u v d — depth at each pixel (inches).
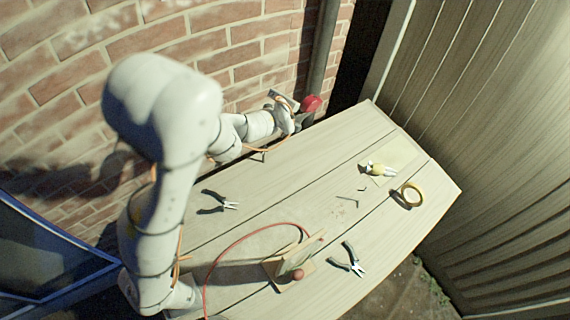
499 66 24.85
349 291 28.32
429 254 55.23
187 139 7.60
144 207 9.58
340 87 96.72
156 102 6.88
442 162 42.36
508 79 24.25
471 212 39.34
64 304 43.30
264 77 33.58
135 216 9.89
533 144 23.72
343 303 27.41
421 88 39.85
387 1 73.65
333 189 36.74
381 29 83.42
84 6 13.54
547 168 22.42
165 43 21.49
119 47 18.56
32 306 38.58
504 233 32.77
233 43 26.38
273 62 32.35
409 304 51.86
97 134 23.53
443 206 35.77
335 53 38.34
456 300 49.81
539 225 25.34
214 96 7.90
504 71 24.38
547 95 19.39
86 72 17.87
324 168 38.74
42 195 22.47
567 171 19.06
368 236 32.73
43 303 41.46
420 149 42.37
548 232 23.58
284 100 23.75
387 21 37.95
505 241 32.95
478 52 26.98
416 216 34.66
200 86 7.42
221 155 19.36
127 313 46.37
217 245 30.97
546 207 23.57
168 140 7.19
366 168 37.81
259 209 34.30
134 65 7.10
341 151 40.82
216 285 27.97
